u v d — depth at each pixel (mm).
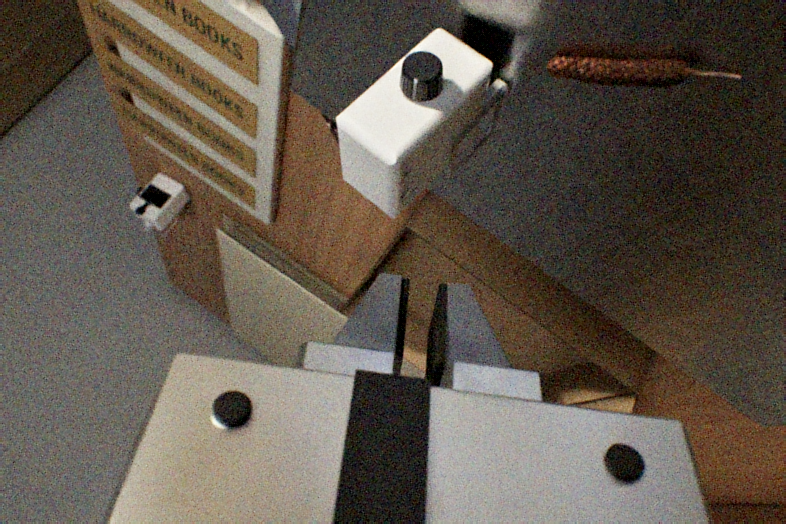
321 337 881
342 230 616
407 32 256
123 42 530
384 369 136
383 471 104
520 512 103
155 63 527
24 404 1209
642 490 108
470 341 151
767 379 303
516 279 442
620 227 277
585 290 331
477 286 541
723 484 584
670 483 110
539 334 546
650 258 282
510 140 272
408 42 260
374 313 155
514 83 245
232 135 555
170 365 117
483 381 137
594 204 274
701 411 502
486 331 154
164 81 547
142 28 493
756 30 179
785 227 227
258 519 98
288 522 98
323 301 761
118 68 576
